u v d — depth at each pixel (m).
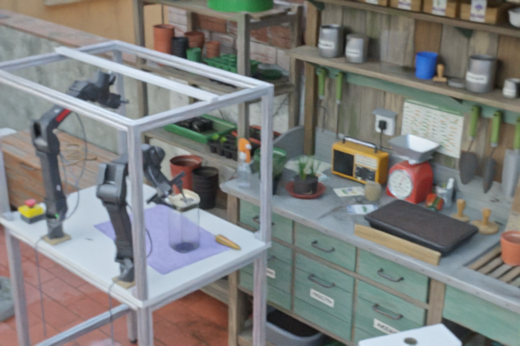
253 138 3.890
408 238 2.955
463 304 2.796
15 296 3.323
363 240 3.000
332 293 3.230
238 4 3.490
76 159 4.860
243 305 3.721
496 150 3.133
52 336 3.933
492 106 3.070
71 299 4.248
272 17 3.514
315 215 3.193
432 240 2.880
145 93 4.035
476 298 2.751
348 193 3.389
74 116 5.266
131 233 2.658
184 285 2.750
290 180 3.517
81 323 4.041
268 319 3.733
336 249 3.146
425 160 3.379
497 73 3.040
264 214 2.976
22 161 4.842
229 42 4.065
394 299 3.008
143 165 2.727
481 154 3.184
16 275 3.270
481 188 3.225
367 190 3.314
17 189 5.033
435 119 3.286
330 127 3.694
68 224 3.144
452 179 3.284
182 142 3.961
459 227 2.966
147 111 4.078
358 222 3.141
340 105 3.617
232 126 4.058
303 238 3.258
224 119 4.217
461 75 3.149
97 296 4.280
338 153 3.525
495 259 2.886
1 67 2.983
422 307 2.936
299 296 3.372
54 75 5.290
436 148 3.321
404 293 2.966
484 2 2.833
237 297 3.671
